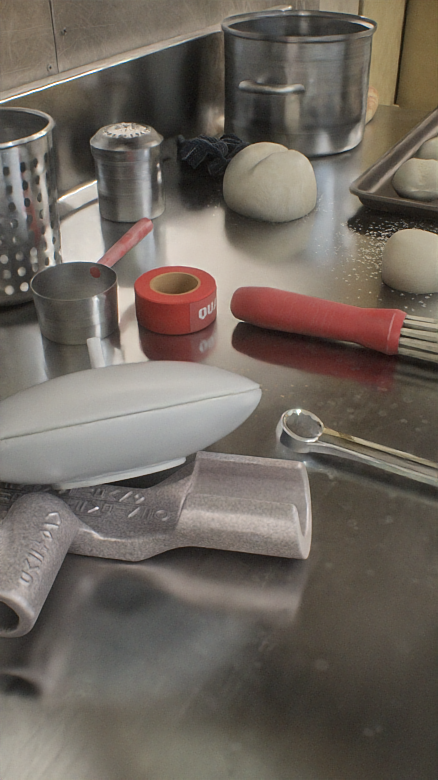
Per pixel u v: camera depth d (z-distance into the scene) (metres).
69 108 0.752
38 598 0.331
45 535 0.349
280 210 0.744
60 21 0.737
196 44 0.916
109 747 0.307
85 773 0.298
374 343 0.538
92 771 0.299
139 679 0.333
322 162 0.901
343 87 0.873
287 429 0.451
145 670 0.337
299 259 0.682
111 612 0.363
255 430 0.479
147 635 0.352
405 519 0.413
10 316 0.601
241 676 0.334
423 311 0.602
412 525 0.409
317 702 0.323
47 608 0.365
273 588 0.375
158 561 0.390
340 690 0.328
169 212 0.775
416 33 2.010
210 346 0.561
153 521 0.391
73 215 0.771
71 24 0.751
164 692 0.328
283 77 0.855
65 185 0.781
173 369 0.357
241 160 0.751
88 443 0.321
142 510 0.398
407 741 0.308
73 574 0.383
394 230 0.734
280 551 0.368
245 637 0.351
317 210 0.777
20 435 0.322
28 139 0.541
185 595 0.372
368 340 0.539
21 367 0.540
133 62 0.820
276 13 0.976
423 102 2.094
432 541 0.399
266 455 0.458
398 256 0.617
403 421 0.485
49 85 0.719
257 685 0.330
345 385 0.519
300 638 0.350
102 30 0.795
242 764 0.301
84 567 0.387
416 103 2.105
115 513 0.396
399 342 0.530
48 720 0.317
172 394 0.331
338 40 0.833
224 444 0.467
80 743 0.309
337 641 0.349
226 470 0.396
